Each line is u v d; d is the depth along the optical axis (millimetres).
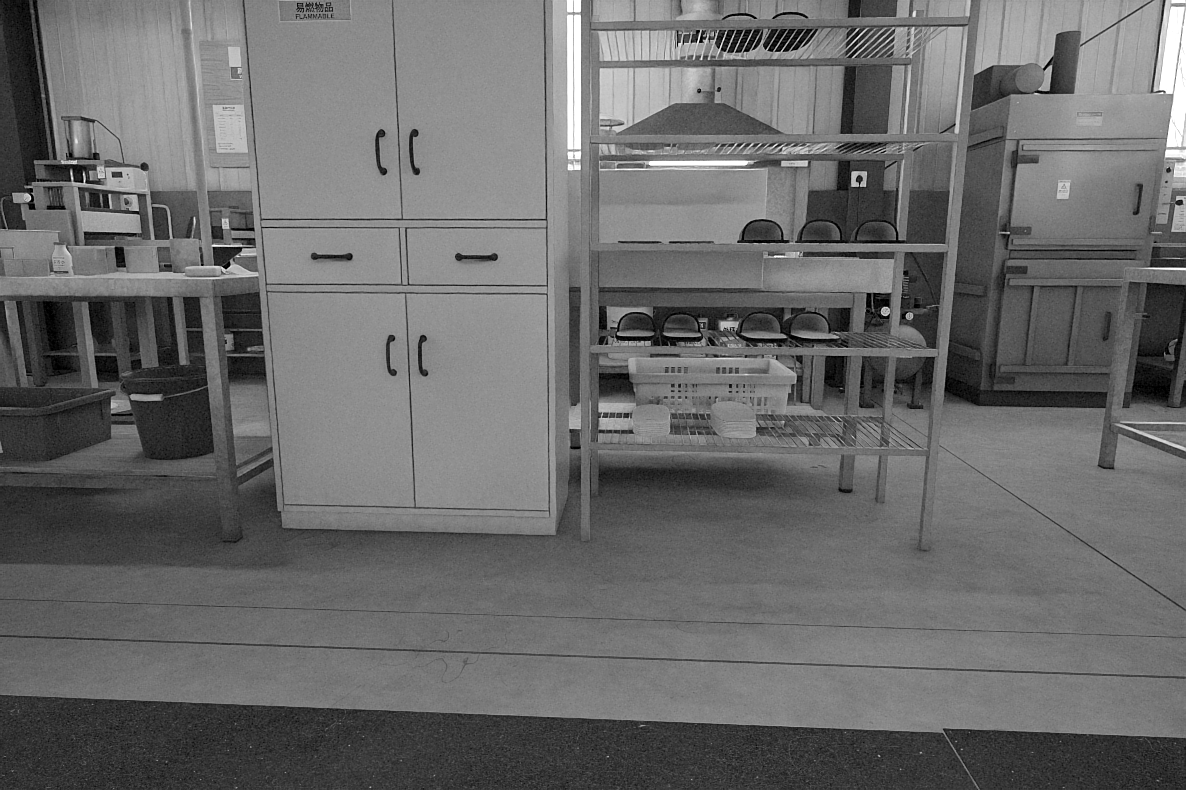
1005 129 3931
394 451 2253
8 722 1378
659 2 4691
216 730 1357
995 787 1220
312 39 2042
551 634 1701
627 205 2532
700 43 4296
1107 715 1412
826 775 1247
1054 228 3966
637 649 1639
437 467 2254
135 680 1515
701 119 4332
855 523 2395
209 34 4876
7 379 2808
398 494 2278
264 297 2186
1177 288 4698
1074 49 4043
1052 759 1288
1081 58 4596
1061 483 2812
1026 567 2068
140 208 3072
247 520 2402
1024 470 2976
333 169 2105
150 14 4888
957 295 4502
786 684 1509
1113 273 3986
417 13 2013
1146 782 1233
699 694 1474
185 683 1505
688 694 1474
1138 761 1283
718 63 2355
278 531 2310
